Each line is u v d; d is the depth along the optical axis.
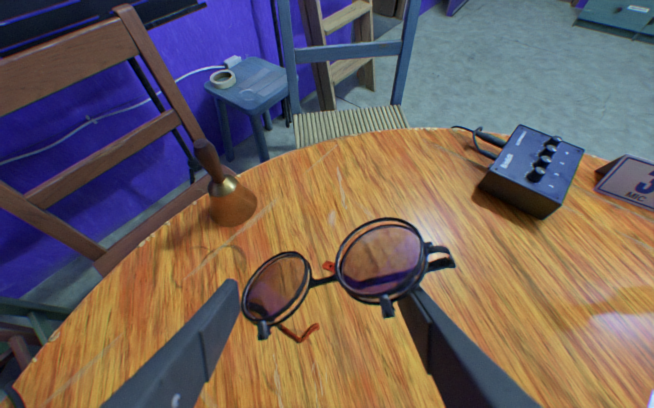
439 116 1.652
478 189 0.414
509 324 0.306
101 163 0.613
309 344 0.300
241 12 1.169
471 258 0.351
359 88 1.841
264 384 0.280
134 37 0.558
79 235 0.637
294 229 0.383
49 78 0.490
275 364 0.289
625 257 0.346
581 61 1.957
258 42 1.312
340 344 0.299
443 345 0.066
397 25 2.363
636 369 0.278
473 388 0.053
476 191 0.412
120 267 0.357
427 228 0.378
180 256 0.364
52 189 0.564
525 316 0.310
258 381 0.281
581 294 0.322
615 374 0.276
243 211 0.385
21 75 0.461
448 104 1.716
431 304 0.080
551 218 0.382
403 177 0.432
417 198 0.408
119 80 0.958
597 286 0.327
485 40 2.170
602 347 0.290
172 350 0.065
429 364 0.075
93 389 0.281
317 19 1.255
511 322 0.307
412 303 0.086
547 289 0.326
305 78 1.711
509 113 1.650
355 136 0.489
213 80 1.099
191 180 1.110
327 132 0.940
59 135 0.910
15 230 0.955
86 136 0.971
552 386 0.272
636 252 0.350
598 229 0.370
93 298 0.335
